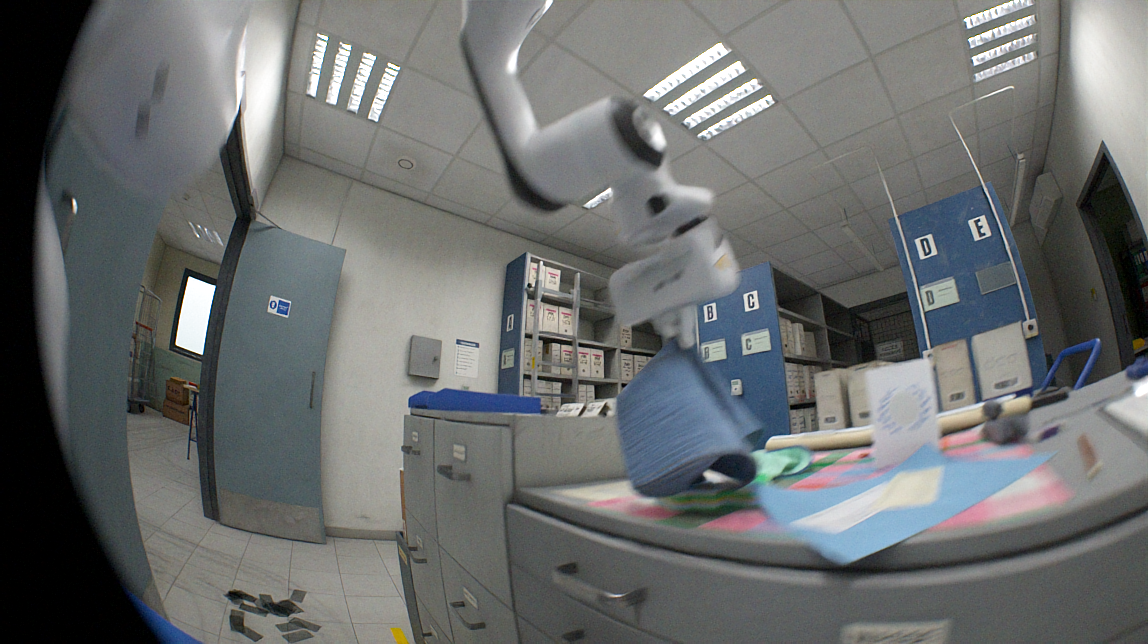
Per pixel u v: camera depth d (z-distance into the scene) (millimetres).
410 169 2445
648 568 292
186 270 2879
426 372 2476
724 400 438
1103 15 676
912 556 177
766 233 3747
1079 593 66
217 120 92
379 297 2410
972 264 1739
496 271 3269
